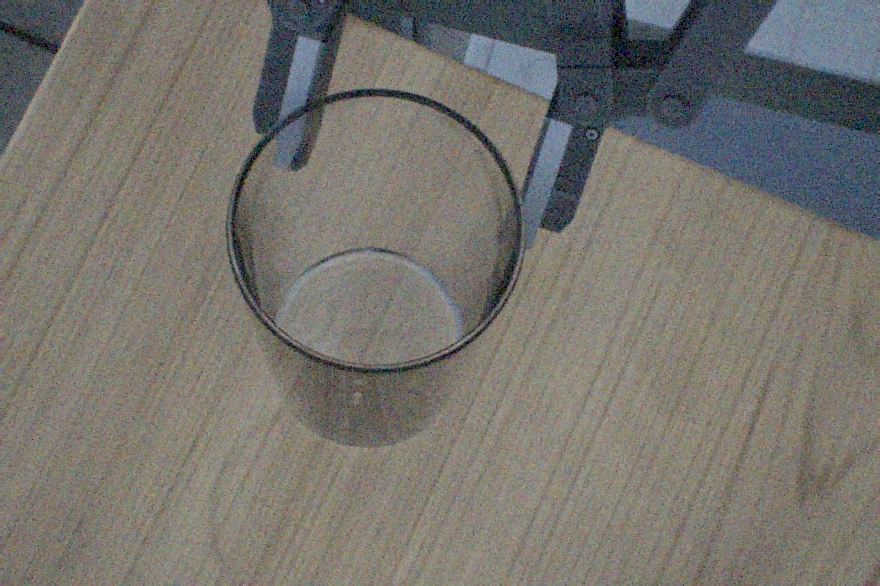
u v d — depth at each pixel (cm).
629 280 69.7
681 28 50.7
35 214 70.3
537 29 79.4
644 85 50.0
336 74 71.4
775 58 75.8
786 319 69.4
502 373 69.0
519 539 67.7
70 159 70.7
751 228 70.1
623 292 69.6
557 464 68.3
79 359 69.1
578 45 49.2
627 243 70.0
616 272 69.8
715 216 70.2
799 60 75.6
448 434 68.5
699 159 139.7
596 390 68.9
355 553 67.6
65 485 68.2
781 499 68.0
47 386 68.9
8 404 68.8
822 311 69.4
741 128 140.2
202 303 69.6
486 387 68.9
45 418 68.7
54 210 70.3
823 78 76.2
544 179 51.4
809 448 68.4
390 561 67.6
